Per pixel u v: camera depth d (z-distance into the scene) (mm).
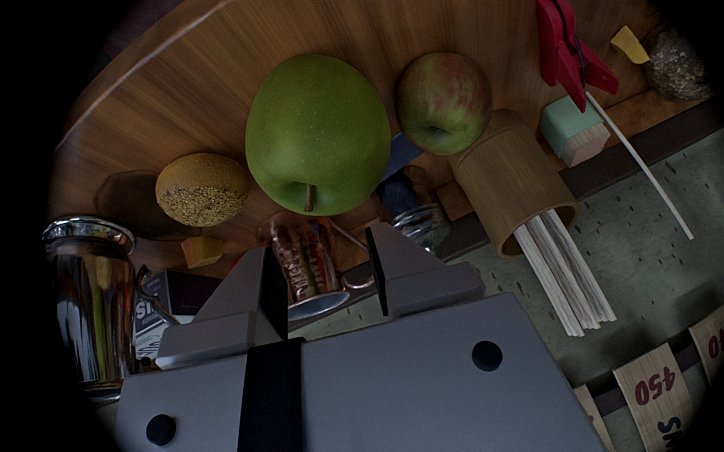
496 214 302
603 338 346
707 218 348
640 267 356
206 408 55
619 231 374
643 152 375
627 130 390
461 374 59
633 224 372
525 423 52
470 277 85
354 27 185
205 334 75
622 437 309
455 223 411
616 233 375
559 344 357
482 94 203
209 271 398
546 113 346
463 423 53
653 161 370
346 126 152
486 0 198
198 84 177
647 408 288
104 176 201
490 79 275
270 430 50
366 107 162
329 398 57
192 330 76
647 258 357
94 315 199
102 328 201
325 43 188
